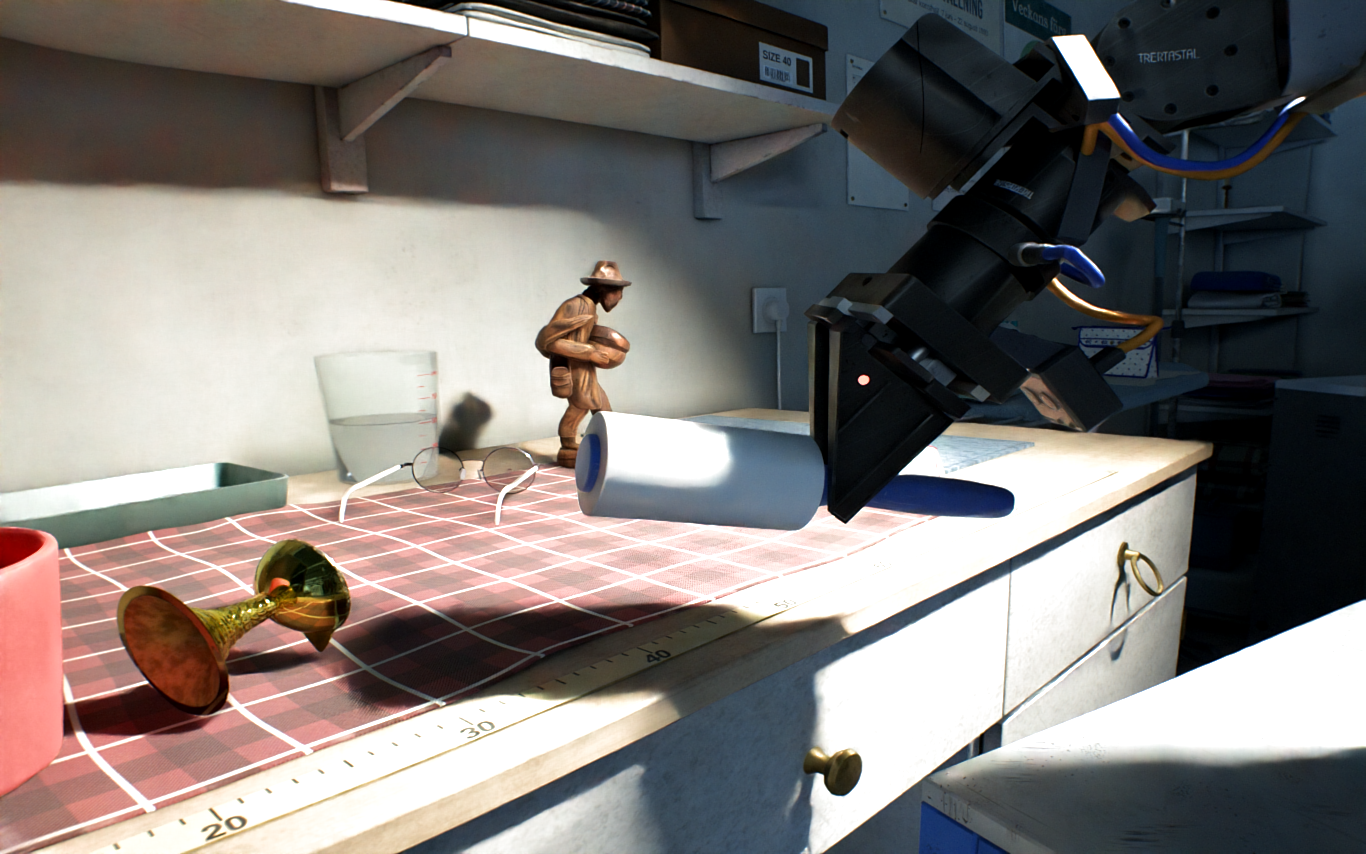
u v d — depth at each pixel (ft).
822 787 1.697
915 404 1.316
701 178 4.394
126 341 2.760
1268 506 6.967
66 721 1.216
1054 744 1.567
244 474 2.750
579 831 1.253
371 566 1.975
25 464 2.598
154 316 2.810
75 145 2.585
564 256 3.934
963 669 2.073
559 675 1.362
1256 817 1.302
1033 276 1.341
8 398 2.547
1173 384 5.601
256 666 1.419
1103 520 2.636
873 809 1.852
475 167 3.570
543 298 3.881
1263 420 11.502
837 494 1.344
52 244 2.577
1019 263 1.203
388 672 1.386
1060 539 2.406
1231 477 9.695
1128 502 2.785
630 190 4.159
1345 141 10.476
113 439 2.767
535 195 3.789
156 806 0.994
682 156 4.370
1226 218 9.038
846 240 5.427
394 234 3.361
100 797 1.014
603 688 1.311
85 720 1.220
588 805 1.260
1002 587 2.173
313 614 1.366
